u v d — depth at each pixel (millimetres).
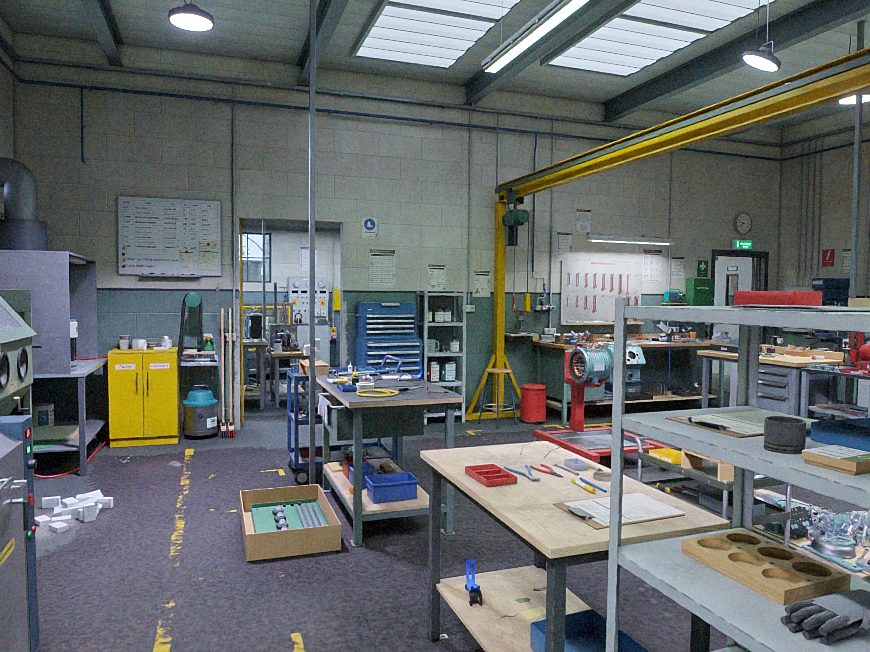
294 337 8679
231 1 5229
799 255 8720
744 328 1752
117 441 5892
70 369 4884
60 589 3043
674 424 1499
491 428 6907
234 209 6535
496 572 2735
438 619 2635
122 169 6185
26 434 2227
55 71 5947
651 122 8213
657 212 8313
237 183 6551
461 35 5824
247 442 6147
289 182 6726
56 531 3764
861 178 7853
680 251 8468
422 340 7313
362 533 3830
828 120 8270
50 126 5958
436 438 6402
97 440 6148
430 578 2627
